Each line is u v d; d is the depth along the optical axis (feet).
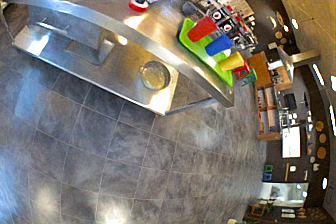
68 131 2.305
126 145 3.199
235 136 7.180
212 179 5.199
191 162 4.520
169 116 4.226
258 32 14.761
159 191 3.515
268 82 10.696
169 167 3.901
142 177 3.290
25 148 1.373
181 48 1.227
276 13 8.927
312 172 6.075
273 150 13.416
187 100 4.879
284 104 13.773
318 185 4.160
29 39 1.070
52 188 1.652
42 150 1.739
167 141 4.021
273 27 11.858
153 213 3.203
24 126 1.445
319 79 6.613
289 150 10.932
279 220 4.852
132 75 2.921
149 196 3.278
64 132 2.232
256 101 11.803
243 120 8.509
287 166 10.269
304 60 6.753
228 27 1.673
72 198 1.936
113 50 2.666
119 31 0.930
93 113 2.784
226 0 3.667
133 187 3.060
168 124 4.150
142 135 3.536
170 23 1.211
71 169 2.161
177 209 3.774
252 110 10.780
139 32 0.932
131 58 2.959
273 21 10.708
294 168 9.122
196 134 4.898
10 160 0.877
